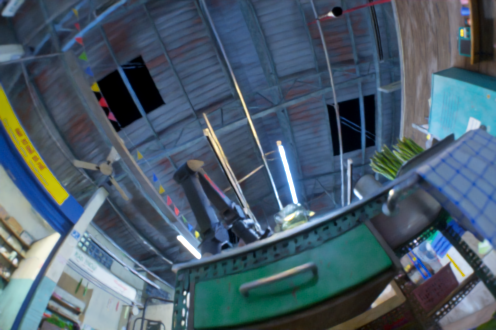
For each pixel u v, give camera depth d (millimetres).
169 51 3757
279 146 2370
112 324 3410
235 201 6183
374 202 357
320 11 3452
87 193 3448
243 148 5471
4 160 1249
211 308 299
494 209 130
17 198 2393
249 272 344
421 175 266
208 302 312
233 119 5008
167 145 4635
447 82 874
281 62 4389
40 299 1071
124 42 3252
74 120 3436
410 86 1650
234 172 5687
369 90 4370
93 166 2502
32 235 2507
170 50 3756
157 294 5969
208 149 5101
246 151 5564
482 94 588
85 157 3874
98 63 3212
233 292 317
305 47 4072
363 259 271
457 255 940
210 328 270
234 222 738
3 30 1539
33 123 2922
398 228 475
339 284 256
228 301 303
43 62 2538
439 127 1123
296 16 3629
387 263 242
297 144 5687
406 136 2051
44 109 2888
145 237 5363
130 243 5344
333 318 340
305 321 283
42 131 3115
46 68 2638
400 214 430
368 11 2151
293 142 5556
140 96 3911
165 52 3614
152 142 4467
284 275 279
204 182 698
